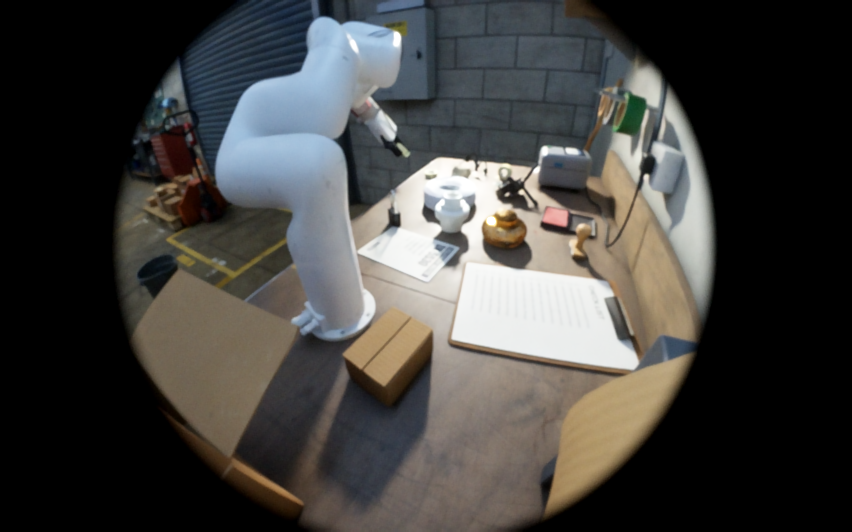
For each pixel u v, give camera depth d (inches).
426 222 30.02
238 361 7.93
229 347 8.29
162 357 8.44
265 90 13.07
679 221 16.33
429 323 18.07
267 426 12.57
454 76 76.73
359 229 29.35
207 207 107.50
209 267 84.29
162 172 174.88
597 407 3.88
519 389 13.88
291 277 22.83
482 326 17.44
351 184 116.80
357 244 26.80
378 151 102.89
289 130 13.85
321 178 11.79
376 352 13.70
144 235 107.41
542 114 71.52
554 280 20.77
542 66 65.21
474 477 10.55
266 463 11.02
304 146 11.53
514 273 21.74
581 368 14.46
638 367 5.63
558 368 14.70
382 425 12.71
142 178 202.58
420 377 14.85
